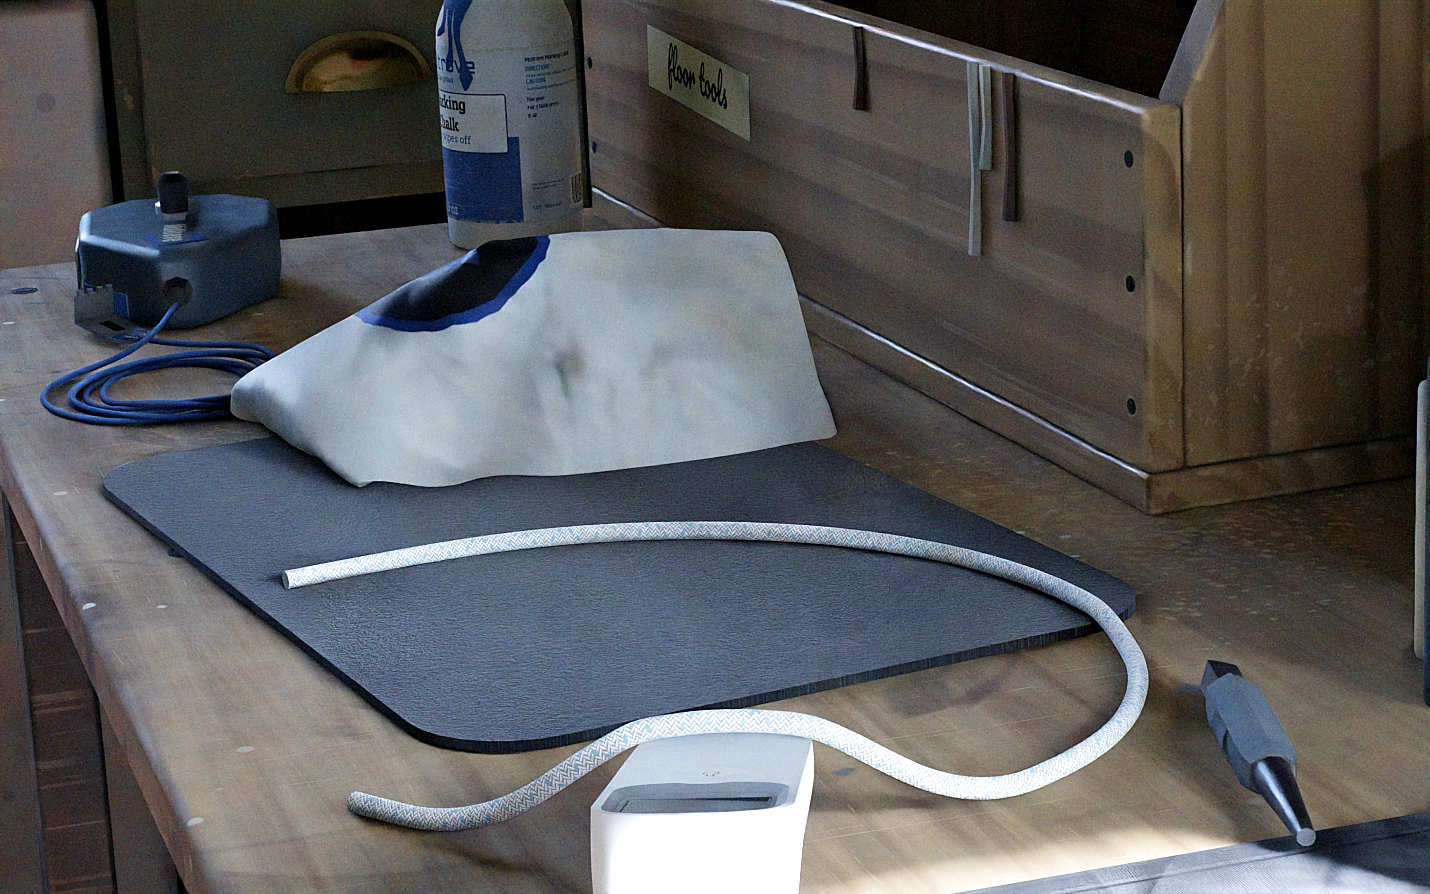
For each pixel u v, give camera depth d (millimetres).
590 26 1349
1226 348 924
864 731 771
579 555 904
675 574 883
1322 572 872
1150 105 901
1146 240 907
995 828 710
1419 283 940
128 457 1038
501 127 1297
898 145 1061
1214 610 845
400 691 802
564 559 901
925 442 1013
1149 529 916
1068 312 958
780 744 689
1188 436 926
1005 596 853
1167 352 916
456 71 1298
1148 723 768
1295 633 825
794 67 1139
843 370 1106
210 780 759
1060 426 974
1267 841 692
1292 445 938
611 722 774
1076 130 937
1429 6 920
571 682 803
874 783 738
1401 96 924
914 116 1045
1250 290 922
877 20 1082
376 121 2347
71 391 1105
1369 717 765
